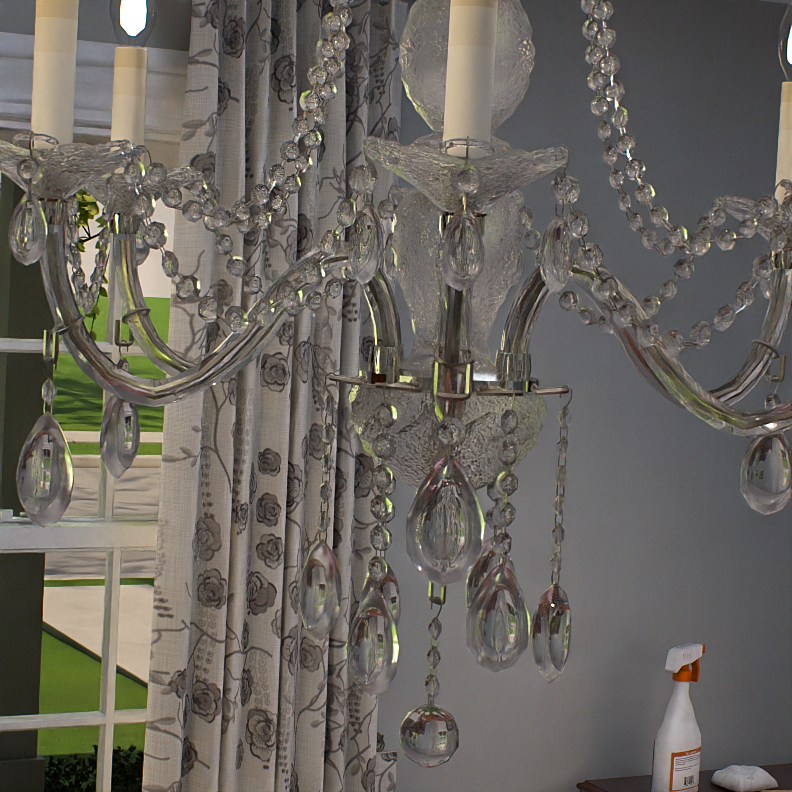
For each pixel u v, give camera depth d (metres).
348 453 3.215
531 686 3.590
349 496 3.218
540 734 3.607
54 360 1.045
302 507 3.225
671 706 3.498
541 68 3.496
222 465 3.123
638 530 3.669
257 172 3.126
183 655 3.115
